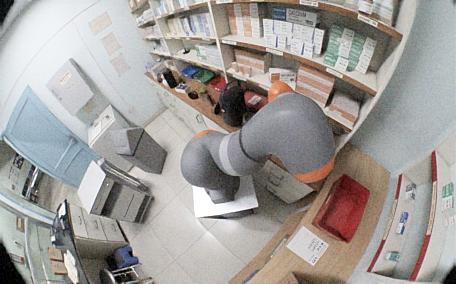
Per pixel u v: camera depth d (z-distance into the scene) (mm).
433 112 218
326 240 520
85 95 1154
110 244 960
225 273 1042
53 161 985
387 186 562
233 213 1314
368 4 179
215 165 528
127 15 1191
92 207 756
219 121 1055
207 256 1176
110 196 1080
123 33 1316
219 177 628
